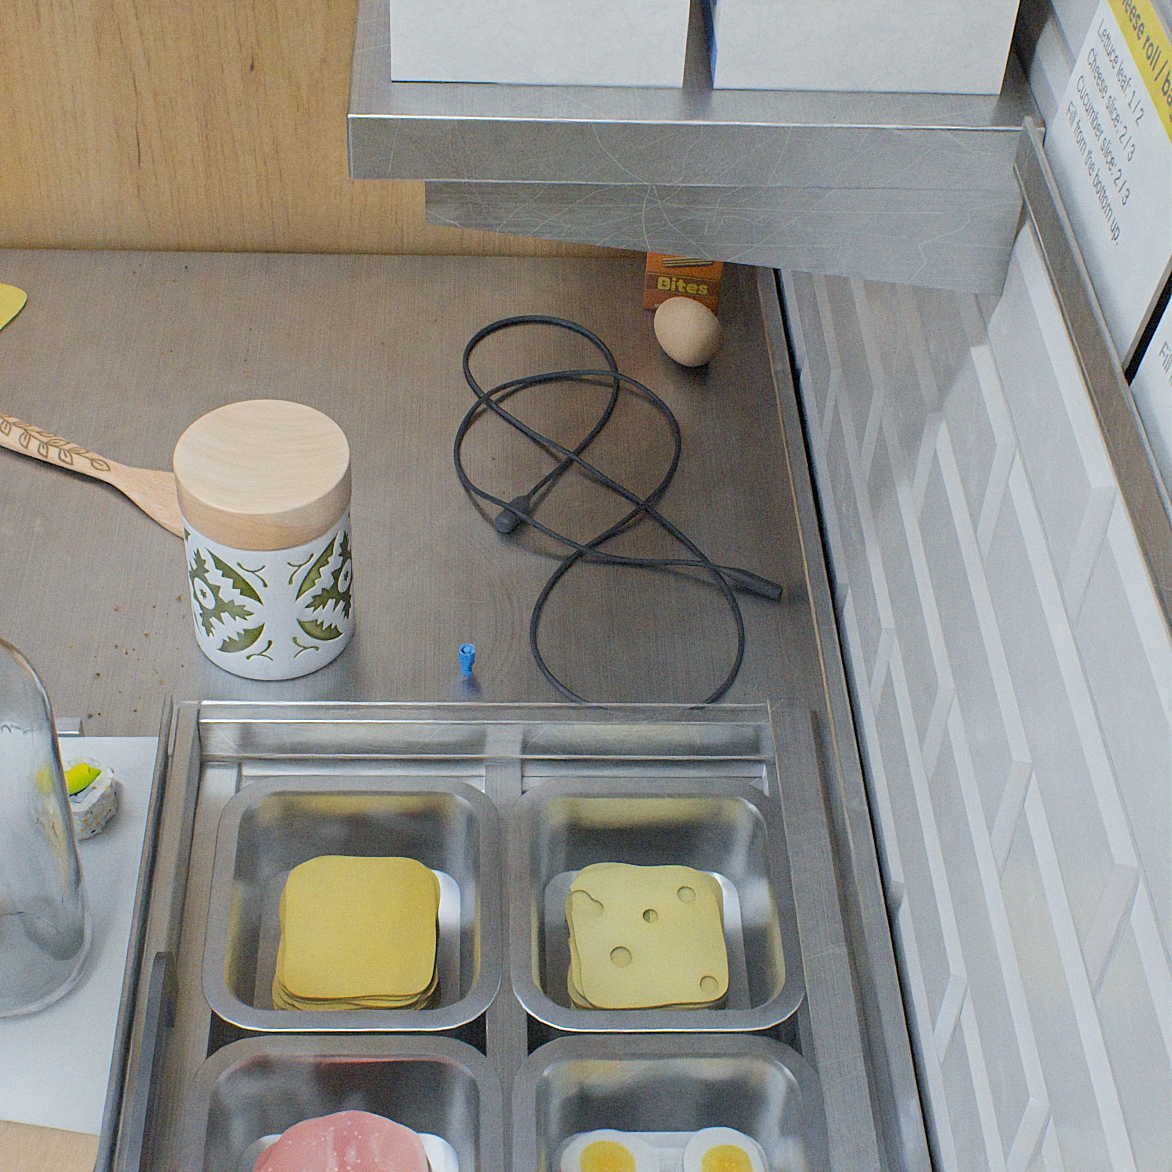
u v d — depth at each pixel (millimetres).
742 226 850
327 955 1155
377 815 1215
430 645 1289
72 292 1536
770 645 1302
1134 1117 699
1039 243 749
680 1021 1100
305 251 1592
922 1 798
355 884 1191
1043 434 814
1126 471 649
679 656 1292
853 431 1226
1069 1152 772
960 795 944
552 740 1217
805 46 810
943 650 993
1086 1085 752
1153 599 695
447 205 838
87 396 1450
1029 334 836
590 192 836
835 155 816
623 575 1342
